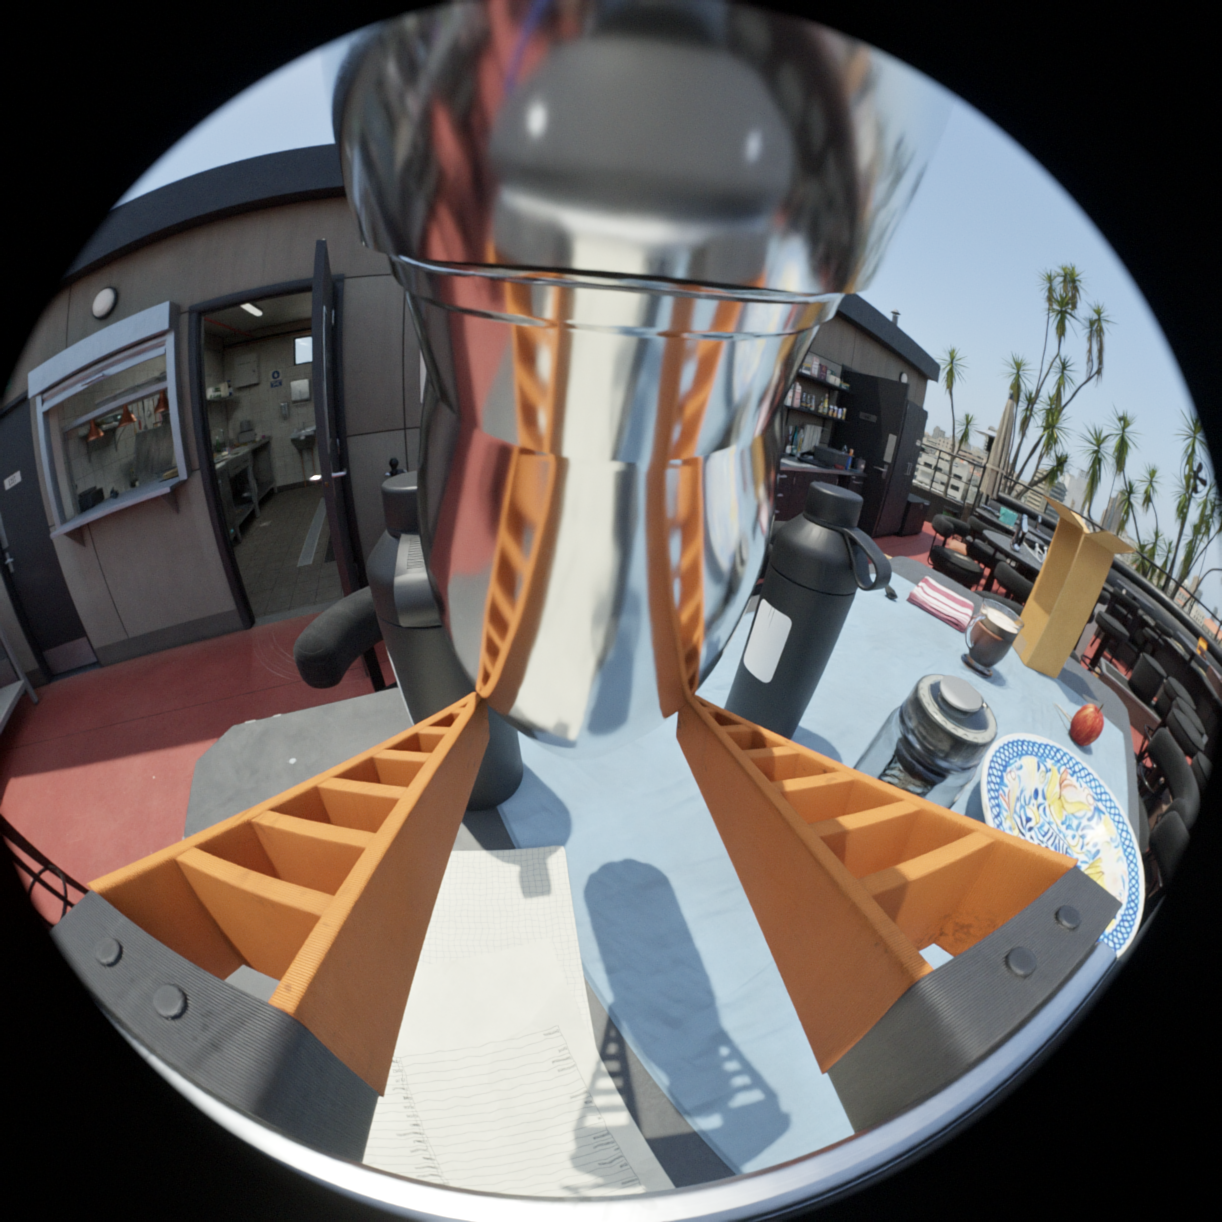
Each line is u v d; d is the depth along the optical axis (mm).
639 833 339
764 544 51
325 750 375
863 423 3663
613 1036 187
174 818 986
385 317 1744
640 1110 136
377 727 416
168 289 906
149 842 842
